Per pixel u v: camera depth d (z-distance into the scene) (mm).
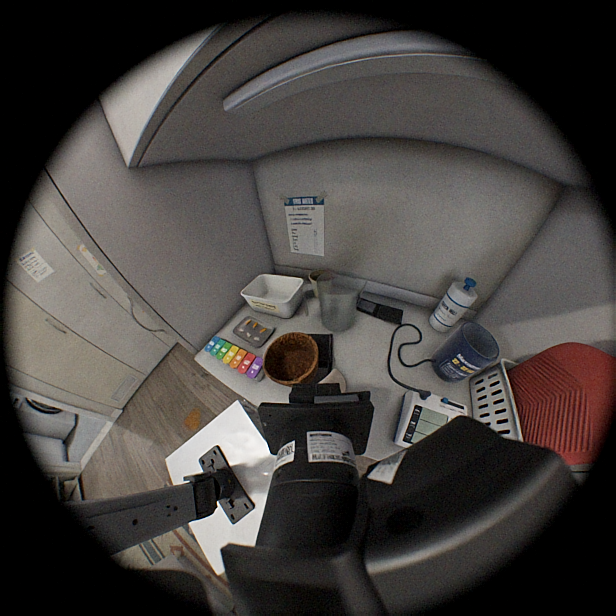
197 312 366
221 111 84
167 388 1107
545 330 137
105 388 722
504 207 168
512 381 159
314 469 59
